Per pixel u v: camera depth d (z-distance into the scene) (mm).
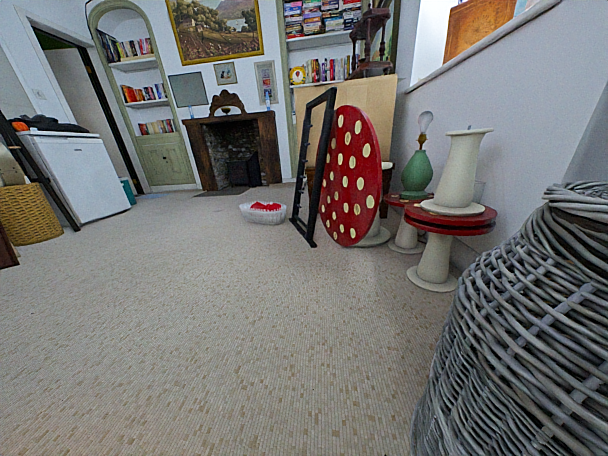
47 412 505
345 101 1325
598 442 133
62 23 2380
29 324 794
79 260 1290
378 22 1329
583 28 472
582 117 478
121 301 882
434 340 606
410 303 748
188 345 653
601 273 153
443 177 686
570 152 503
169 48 2672
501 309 200
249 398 500
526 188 614
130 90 3017
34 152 1676
